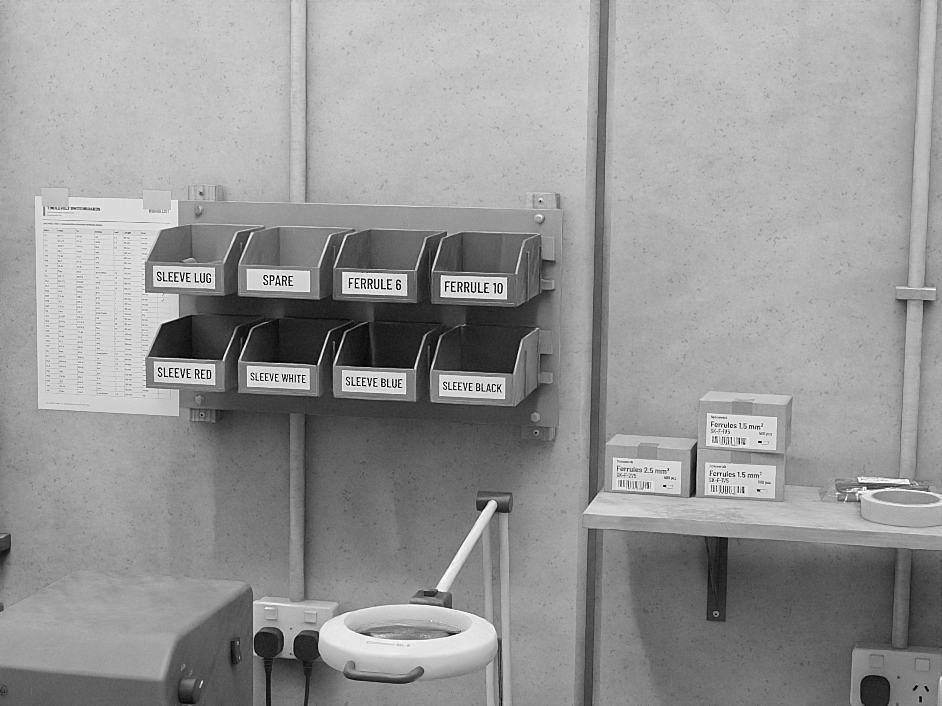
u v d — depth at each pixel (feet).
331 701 8.043
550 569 7.741
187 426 8.040
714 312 7.451
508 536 7.766
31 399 8.196
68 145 8.007
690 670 7.656
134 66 7.893
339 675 8.019
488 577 7.368
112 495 8.163
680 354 7.504
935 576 7.377
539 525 7.729
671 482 7.101
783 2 7.240
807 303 7.361
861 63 7.200
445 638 5.779
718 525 6.673
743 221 7.380
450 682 7.905
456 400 7.043
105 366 8.091
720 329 7.454
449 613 6.115
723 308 7.441
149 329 8.022
